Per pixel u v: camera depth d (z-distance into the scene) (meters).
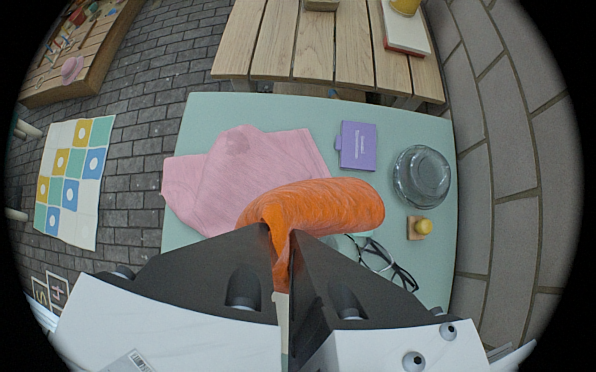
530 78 0.245
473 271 0.393
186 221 0.441
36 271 1.079
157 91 1.310
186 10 1.445
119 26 1.308
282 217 0.102
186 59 1.350
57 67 1.166
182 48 1.369
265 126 0.496
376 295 0.066
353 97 1.077
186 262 0.062
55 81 1.126
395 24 0.526
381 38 0.567
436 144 0.492
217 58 0.551
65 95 1.257
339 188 0.164
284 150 0.480
